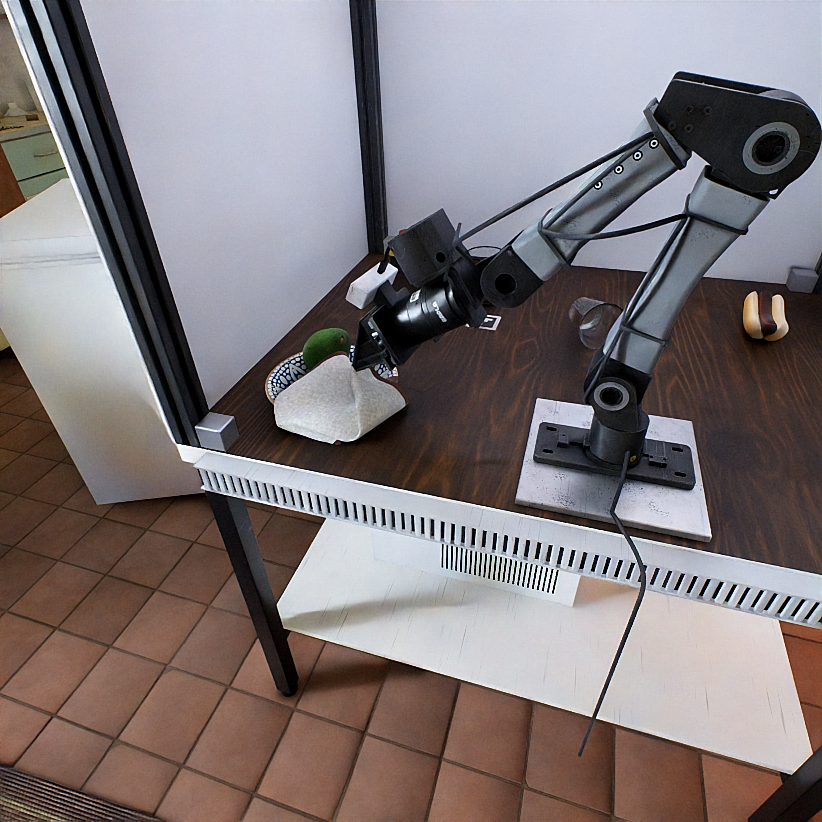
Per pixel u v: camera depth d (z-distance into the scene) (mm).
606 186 485
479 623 1062
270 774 1062
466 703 1162
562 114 1056
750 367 863
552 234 491
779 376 841
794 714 914
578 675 975
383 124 1165
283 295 958
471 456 707
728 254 1114
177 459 1517
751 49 919
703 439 723
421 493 654
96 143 508
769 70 928
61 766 1082
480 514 629
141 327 631
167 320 645
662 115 431
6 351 2455
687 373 854
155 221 645
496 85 1061
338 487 670
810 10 871
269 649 1066
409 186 1227
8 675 1235
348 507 664
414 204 1247
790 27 889
